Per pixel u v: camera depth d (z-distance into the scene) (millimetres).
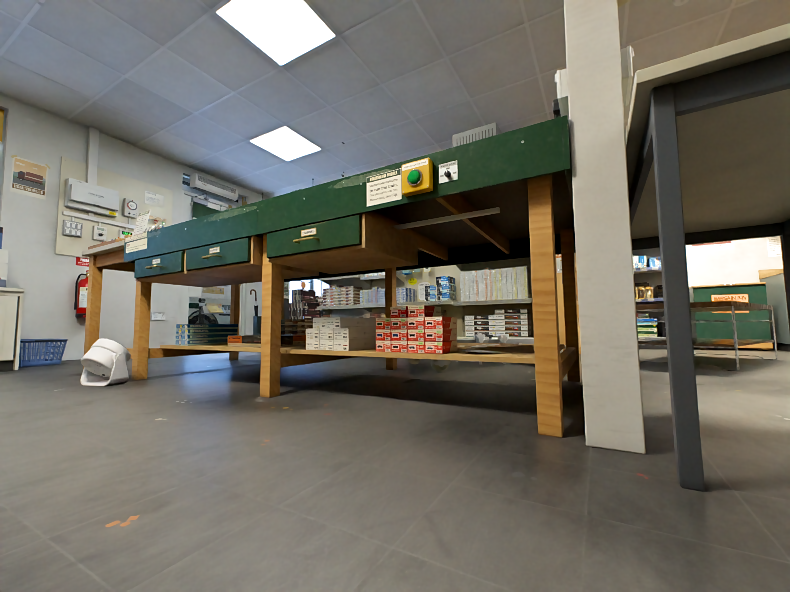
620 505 590
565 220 1777
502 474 715
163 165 4380
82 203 3596
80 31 2549
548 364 967
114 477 722
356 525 537
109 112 3492
